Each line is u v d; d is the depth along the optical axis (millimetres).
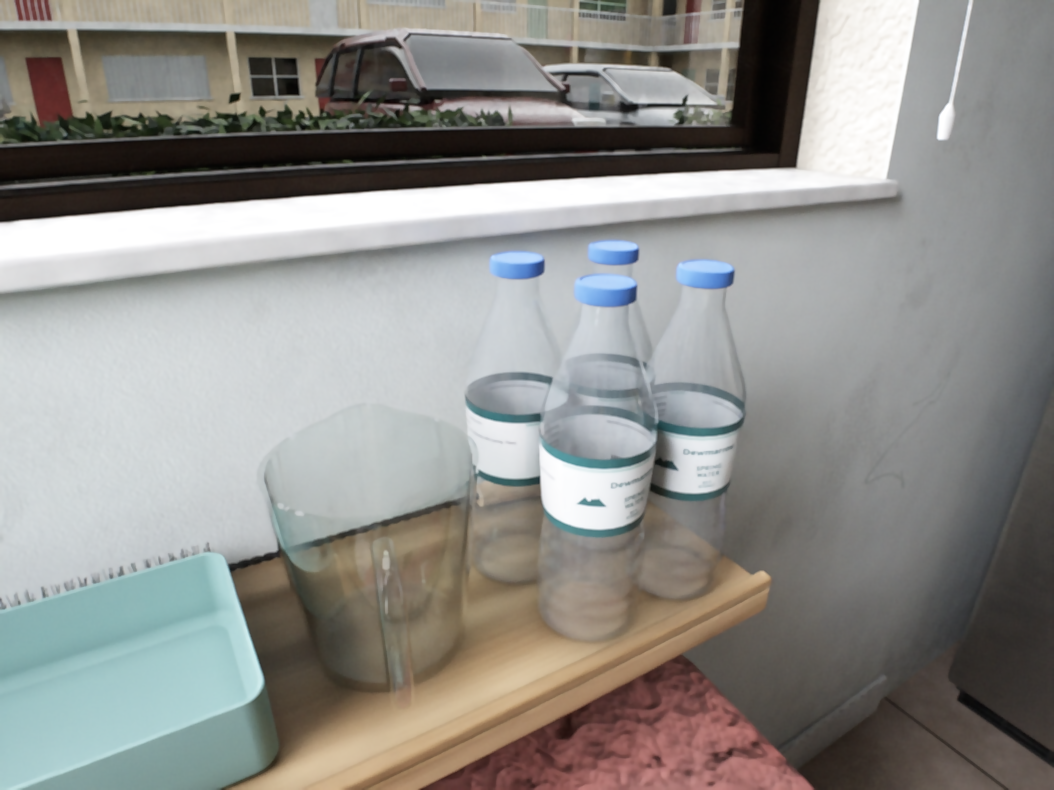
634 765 434
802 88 723
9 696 341
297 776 311
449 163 564
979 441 1058
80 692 346
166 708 340
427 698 355
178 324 377
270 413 425
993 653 1081
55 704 338
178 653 375
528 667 376
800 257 649
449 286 460
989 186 797
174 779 284
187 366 388
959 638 1390
